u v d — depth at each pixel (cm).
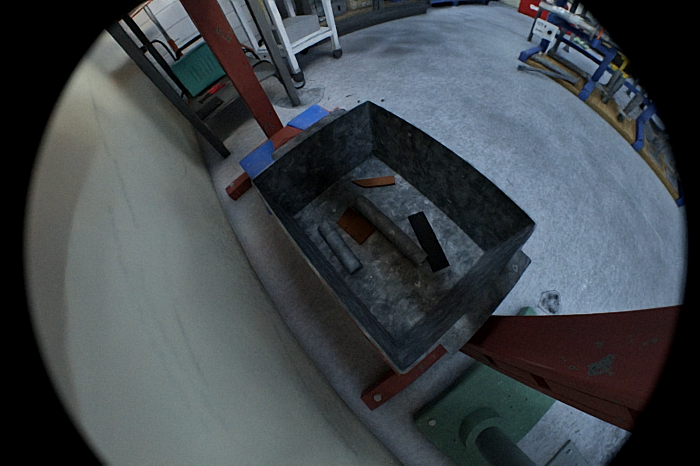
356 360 51.1
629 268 41.1
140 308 18.0
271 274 62.3
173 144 59.3
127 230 22.1
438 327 26.4
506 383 38.8
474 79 80.3
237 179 71.4
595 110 65.1
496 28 108.2
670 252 34.7
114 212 20.5
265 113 55.1
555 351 11.7
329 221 48.2
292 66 86.6
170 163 49.4
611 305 40.0
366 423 45.0
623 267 42.0
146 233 26.3
